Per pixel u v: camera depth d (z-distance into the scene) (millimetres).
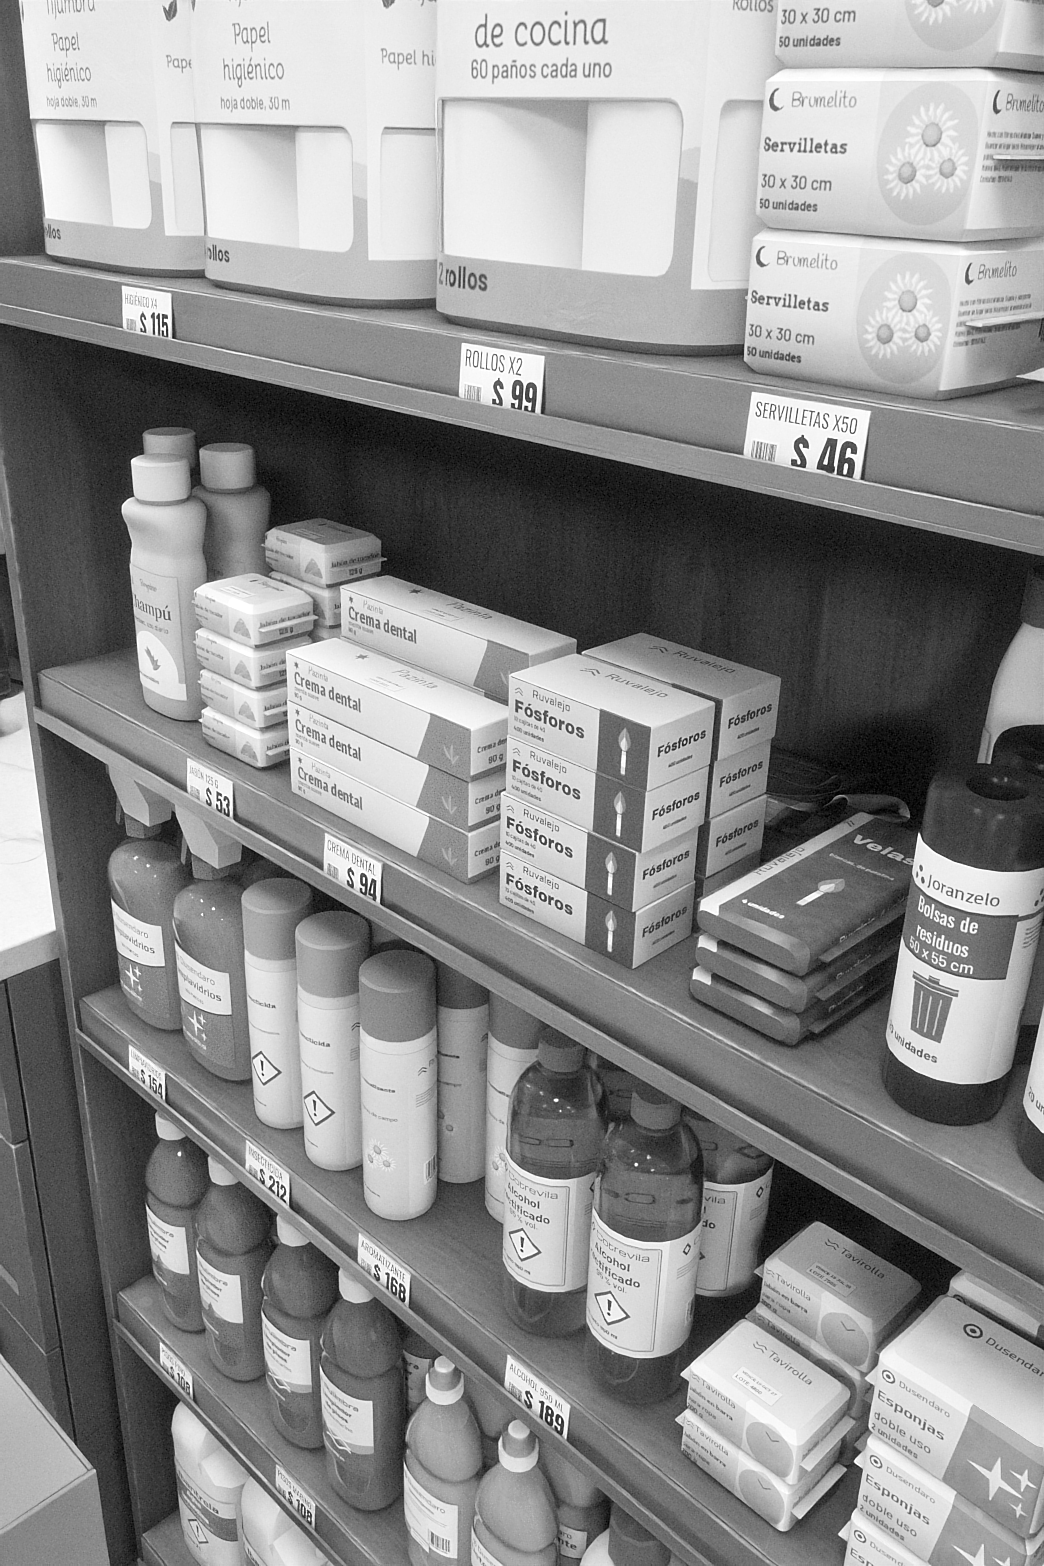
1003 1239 649
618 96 646
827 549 1024
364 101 782
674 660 840
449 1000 1064
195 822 1174
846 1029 759
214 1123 1223
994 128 539
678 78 630
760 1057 734
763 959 735
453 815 886
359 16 764
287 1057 1162
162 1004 1300
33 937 1392
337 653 966
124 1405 1593
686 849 810
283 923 1110
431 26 779
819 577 1036
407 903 917
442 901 889
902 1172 681
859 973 748
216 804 1056
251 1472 1369
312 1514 1306
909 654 1000
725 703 784
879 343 588
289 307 835
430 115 797
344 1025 1088
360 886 947
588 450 684
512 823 844
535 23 668
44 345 1137
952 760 1000
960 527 555
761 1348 884
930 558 967
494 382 724
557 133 710
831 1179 705
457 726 857
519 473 1228
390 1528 1276
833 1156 710
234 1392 1408
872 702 1034
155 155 934
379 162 795
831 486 592
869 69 560
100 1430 1676
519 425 712
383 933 1106
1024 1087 716
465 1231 1089
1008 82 536
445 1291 1033
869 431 581
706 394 634
